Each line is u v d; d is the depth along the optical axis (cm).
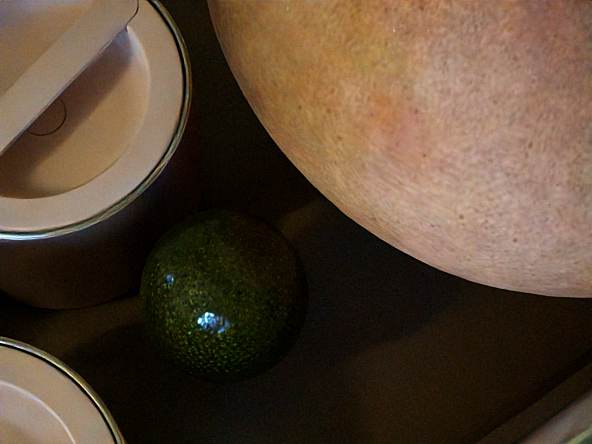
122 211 47.7
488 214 38.1
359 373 55.4
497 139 36.7
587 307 56.0
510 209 37.8
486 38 35.6
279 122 41.2
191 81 49.0
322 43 38.3
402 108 37.5
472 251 39.6
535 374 55.1
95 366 55.7
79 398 45.3
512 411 54.5
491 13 35.2
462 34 35.8
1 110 48.8
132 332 56.1
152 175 47.8
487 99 36.3
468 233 38.9
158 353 55.8
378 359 55.5
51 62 49.4
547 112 36.0
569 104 35.7
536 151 36.6
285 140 41.7
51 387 45.5
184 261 46.1
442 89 36.7
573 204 37.2
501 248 39.0
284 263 47.0
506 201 37.6
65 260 49.7
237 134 58.9
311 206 57.7
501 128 36.6
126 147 50.4
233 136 58.8
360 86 38.0
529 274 39.9
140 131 48.4
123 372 55.6
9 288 53.6
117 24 49.8
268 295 46.2
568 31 34.7
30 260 49.4
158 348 49.0
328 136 39.5
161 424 54.9
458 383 55.1
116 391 55.4
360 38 37.5
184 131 48.5
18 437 47.1
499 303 56.2
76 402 45.3
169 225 52.9
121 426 54.9
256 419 54.8
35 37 52.1
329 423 54.7
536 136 36.4
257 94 41.6
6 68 51.7
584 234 37.8
